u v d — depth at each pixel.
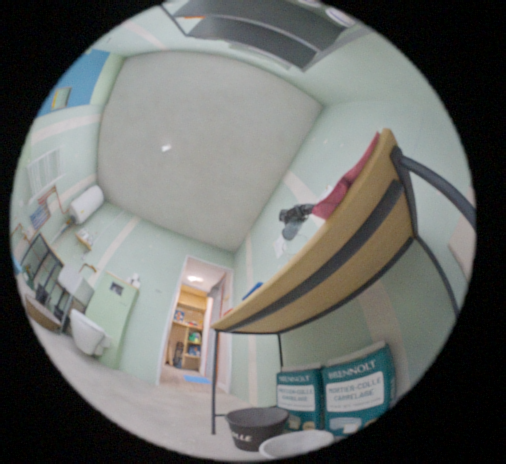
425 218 0.198
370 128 0.529
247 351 1.037
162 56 0.611
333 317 0.527
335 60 0.299
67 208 0.946
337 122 0.907
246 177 1.876
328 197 0.204
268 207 1.974
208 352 2.053
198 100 1.204
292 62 0.376
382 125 0.415
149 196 1.996
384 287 0.338
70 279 0.529
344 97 0.698
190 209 2.175
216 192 2.009
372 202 0.178
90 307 0.663
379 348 0.166
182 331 2.930
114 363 0.409
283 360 0.634
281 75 0.931
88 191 1.316
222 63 0.875
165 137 1.463
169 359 1.971
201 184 1.926
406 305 0.190
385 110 0.344
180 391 0.593
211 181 1.904
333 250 0.249
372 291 0.391
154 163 1.672
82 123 0.591
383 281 0.356
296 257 0.272
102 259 1.272
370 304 0.369
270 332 0.752
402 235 0.236
